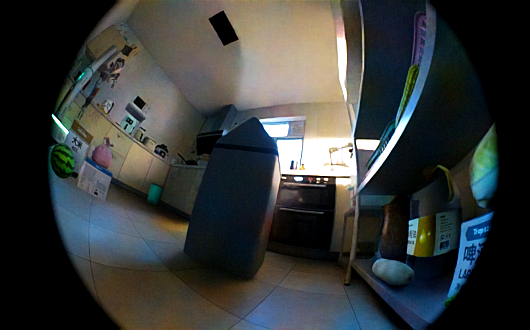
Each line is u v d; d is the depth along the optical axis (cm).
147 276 18.7
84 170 27.7
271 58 187.5
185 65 202.1
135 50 108.1
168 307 12.5
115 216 38.9
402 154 26.6
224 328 13.4
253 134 73.9
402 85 35.7
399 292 10.7
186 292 22.1
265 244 69.4
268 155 67.5
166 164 212.7
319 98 245.3
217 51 178.7
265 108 293.5
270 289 39.6
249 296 31.5
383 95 44.9
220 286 33.3
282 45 162.6
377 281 19.6
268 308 25.8
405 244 27.6
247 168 65.4
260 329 15.5
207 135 257.7
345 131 206.3
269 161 66.0
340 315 20.2
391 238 33.2
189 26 123.8
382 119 57.1
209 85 254.1
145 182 169.6
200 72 221.5
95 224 17.8
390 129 35.4
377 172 38.3
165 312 10.4
